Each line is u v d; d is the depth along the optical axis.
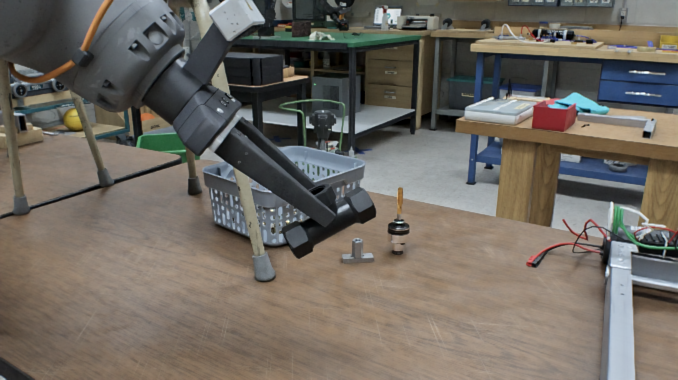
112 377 0.595
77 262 0.863
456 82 5.094
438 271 0.840
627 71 3.014
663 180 1.707
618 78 3.046
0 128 1.577
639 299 0.757
